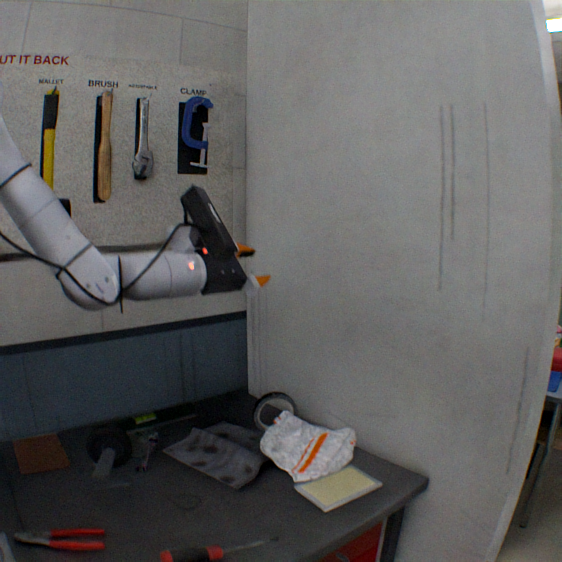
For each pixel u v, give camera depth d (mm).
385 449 982
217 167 1220
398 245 916
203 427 1111
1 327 914
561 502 1758
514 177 696
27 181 509
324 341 1116
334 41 982
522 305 708
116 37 996
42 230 522
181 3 1091
